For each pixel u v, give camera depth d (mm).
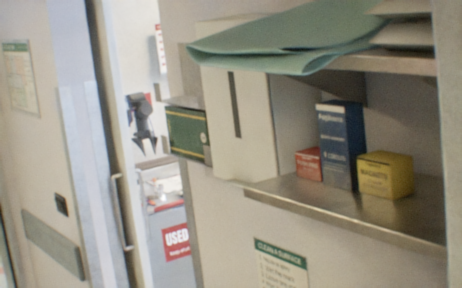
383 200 1206
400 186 1204
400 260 1429
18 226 3886
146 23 4120
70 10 2924
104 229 3099
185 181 2143
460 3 784
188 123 1889
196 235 2156
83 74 2982
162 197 3581
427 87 1277
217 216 2027
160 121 4229
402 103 1339
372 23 1194
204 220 2097
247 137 1566
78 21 2946
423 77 994
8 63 3504
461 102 814
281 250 1781
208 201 2053
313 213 1222
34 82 3192
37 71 3138
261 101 1493
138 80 4135
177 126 1944
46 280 3749
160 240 3533
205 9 1857
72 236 3190
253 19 1460
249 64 1155
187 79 2005
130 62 4100
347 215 1158
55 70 2930
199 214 2116
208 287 2166
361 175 1253
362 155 1254
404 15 1000
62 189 3169
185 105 1864
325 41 1190
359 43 1152
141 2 4091
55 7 2892
